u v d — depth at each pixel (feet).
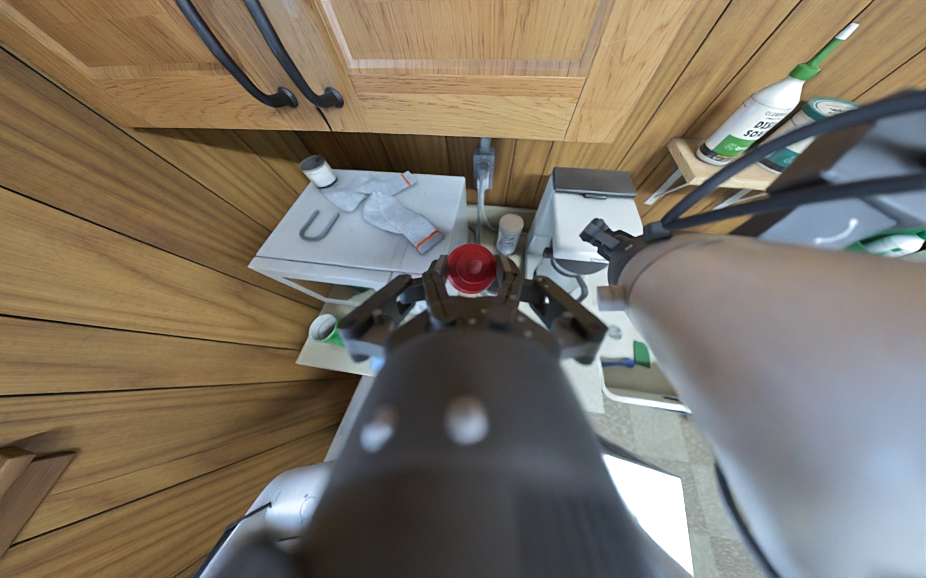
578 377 1.798
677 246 0.344
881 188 0.202
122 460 1.111
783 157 1.236
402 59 0.644
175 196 1.214
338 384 2.899
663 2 0.466
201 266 1.366
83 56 0.729
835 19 0.943
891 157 0.236
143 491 1.197
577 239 1.254
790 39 1.023
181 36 0.645
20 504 0.818
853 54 1.028
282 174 1.827
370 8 0.542
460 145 1.808
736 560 3.113
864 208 0.252
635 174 1.823
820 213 0.271
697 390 0.188
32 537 0.870
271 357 1.911
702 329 0.200
